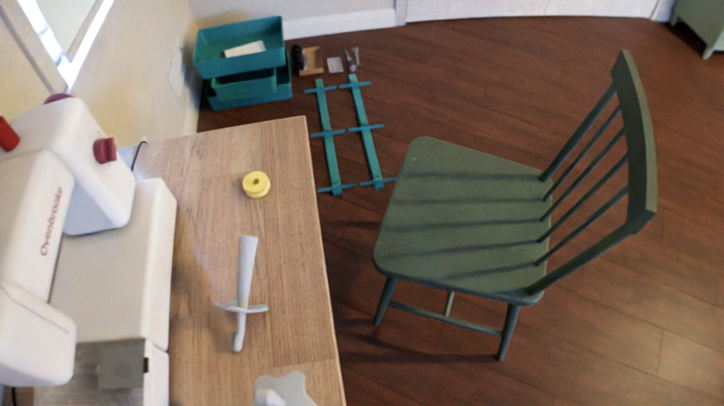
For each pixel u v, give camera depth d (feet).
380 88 6.305
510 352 4.068
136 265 1.736
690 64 6.849
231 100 6.021
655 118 5.940
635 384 3.769
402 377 3.979
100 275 1.709
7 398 1.608
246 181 2.241
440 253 3.089
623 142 5.640
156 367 1.592
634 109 2.120
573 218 4.934
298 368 1.740
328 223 4.988
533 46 6.937
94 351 1.515
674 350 3.924
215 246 2.082
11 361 0.951
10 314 0.977
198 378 1.713
